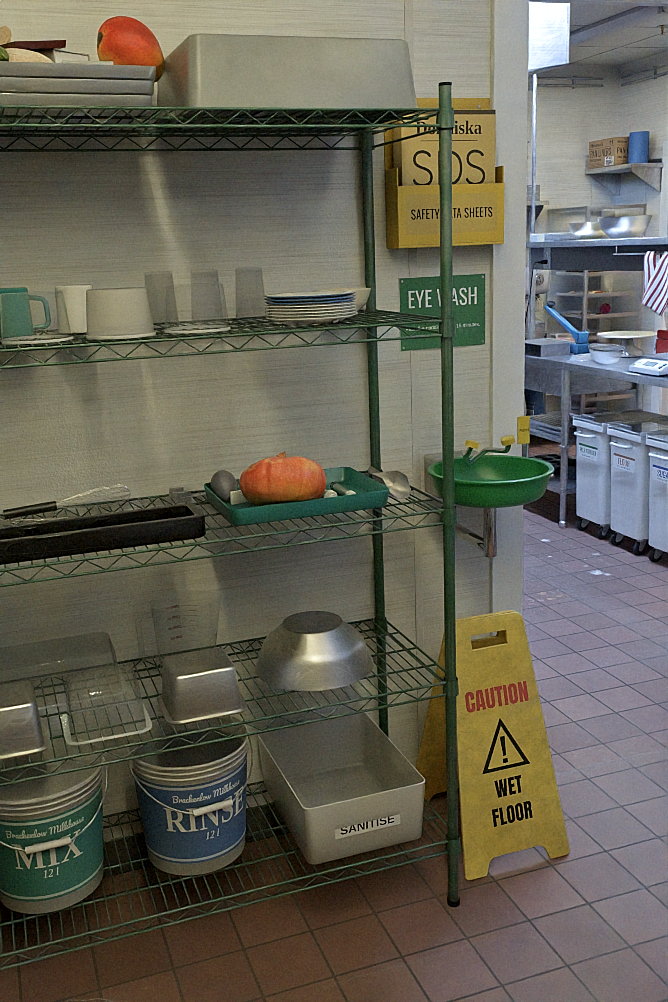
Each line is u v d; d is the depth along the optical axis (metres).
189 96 1.829
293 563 2.542
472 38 2.391
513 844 2.523
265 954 2.259
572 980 2.147
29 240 2.161
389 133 2.371
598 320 8.073
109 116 1.840
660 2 2.580
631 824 2.695
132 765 2.293
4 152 2.107
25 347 1.881
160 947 2.297
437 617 2.723
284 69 1.869
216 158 2.254
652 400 7.765
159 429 2.348
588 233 5.201
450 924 2.332
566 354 5.458
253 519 2.072
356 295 2.248
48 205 2.158
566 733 3.195
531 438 7.858
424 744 2.691
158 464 2.367
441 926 2.327
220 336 1.892
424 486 2.619
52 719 2.421
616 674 3.606
